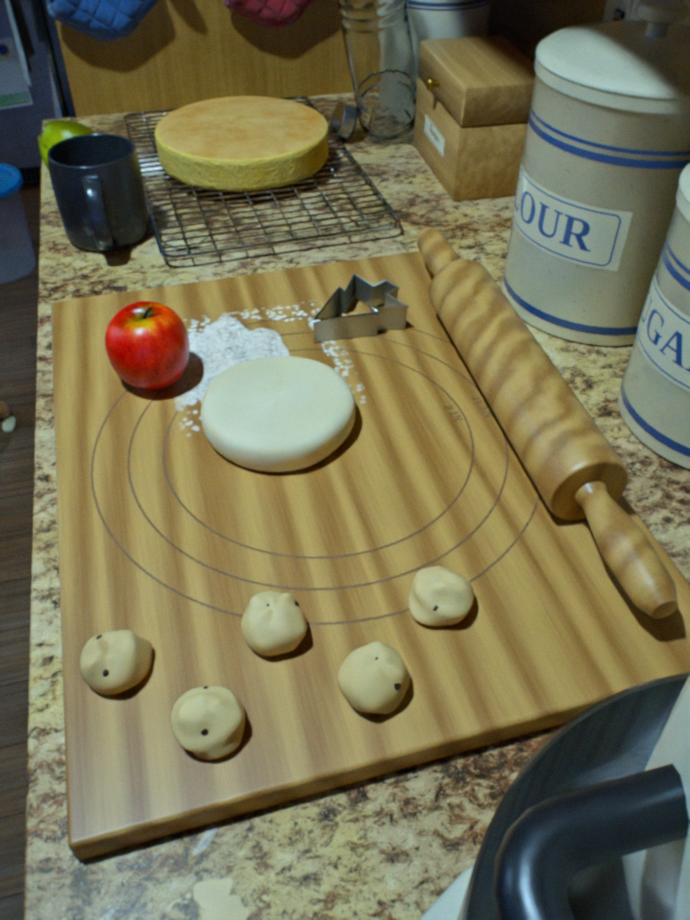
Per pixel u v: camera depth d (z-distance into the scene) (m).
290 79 1.156
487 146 0.887
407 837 0.401
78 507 0.540
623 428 0.632
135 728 0.423
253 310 0.719
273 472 0.566
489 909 0.270
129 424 0.603
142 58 1.086
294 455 0.552
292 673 0.448
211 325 0.701
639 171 0.603
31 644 0.483
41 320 0.739
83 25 1.012
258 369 0.610
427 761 0.428
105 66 1.081
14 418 2.029
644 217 0.627
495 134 0.879
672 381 0.567
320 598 0.486
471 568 0.503
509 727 0.428
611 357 0.702
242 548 0.514
